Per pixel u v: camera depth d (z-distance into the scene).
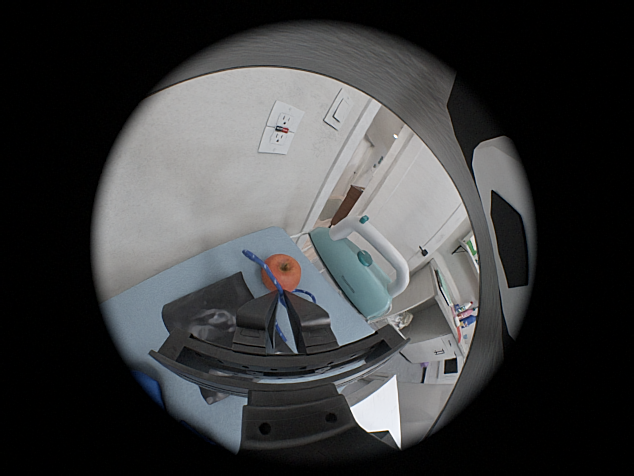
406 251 0.930
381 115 0.912
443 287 0.466
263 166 0.193
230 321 0.104
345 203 1.543
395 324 0.877
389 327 0.056
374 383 0.122
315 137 0.201
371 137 1.727
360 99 0.121
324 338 0.051
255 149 0.148
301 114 0.125
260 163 0.182
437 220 0.600
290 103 0.095
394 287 0.188
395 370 0.587
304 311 0.069
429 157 0.433
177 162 0.053
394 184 0.804
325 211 2.307
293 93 0.077
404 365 0.631
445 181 0.415
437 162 0.398
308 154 0.239
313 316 0.062
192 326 0.062
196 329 0.065
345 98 0.111
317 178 0.341
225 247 0.186
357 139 0.256
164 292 0.063
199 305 0.085
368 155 2.375
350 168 2.584
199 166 0.091
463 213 0.359
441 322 0.486
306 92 0.082
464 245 0.386
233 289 0.132
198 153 0.074
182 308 0.065
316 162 0.280
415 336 0.677
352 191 1.404
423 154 0.462
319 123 0.167
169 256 0.116
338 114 0.151
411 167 0.612
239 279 0.149
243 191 0.206
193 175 0.092
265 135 0.132
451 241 0.575
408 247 0.904
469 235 0.355
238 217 0.246
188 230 0.142
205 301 0.094
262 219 0.319
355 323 0.188
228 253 0.182
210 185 0.133
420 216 0.727
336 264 0.251
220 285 0.124
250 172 0.183
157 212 0.061
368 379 0.158
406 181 0.710
